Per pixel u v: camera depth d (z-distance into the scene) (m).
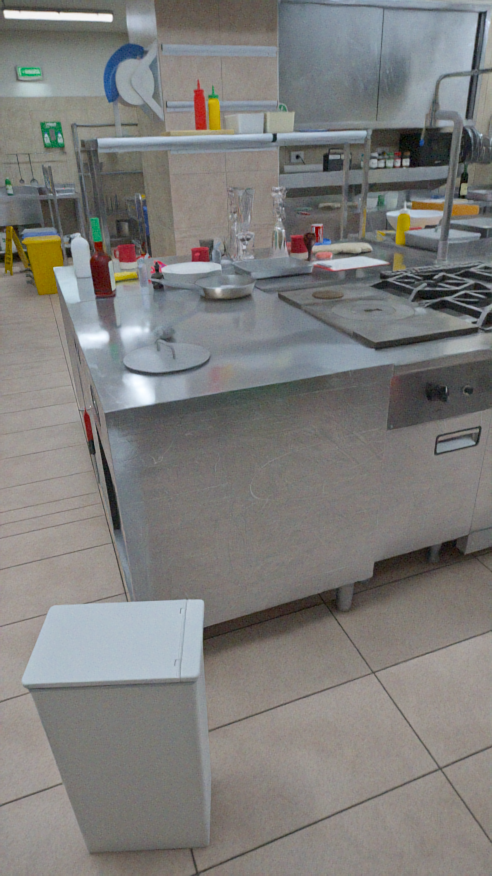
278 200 2.653
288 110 4.300
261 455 1.441
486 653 1.699
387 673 1.647
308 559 1.661
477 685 1.601
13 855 1.251
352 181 4.731
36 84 8.038
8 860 1.243
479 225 3.106
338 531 1.655
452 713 1.525
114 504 1.952
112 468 1.333
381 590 1.954
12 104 8.034
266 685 1.625
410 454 1.677
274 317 1.881
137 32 3.938
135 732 1.049
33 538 2.288
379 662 1.683
